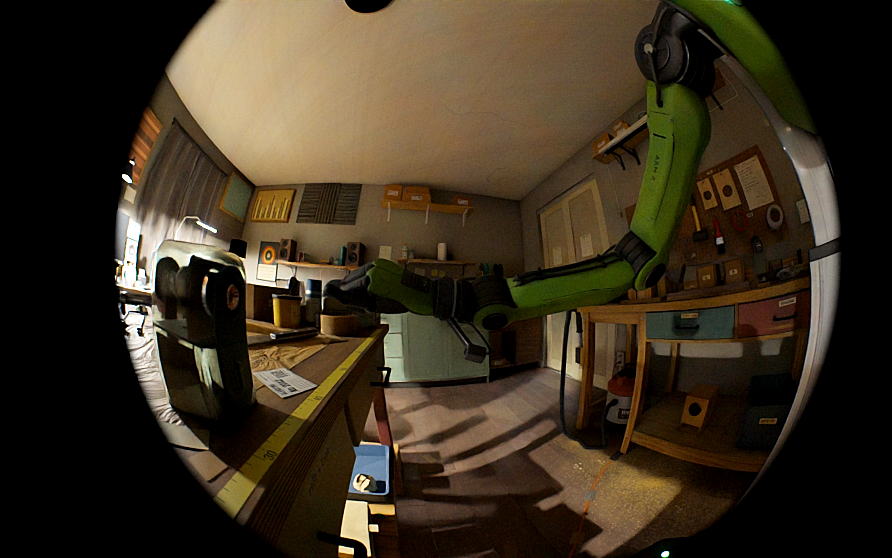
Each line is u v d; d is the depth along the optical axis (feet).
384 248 8.094
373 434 2.978
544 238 8.795
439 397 5.314
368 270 0.805
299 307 1.388
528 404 4.728
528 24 2.370
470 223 9.540
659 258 0.828
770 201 0.931
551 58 3.148
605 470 1.667
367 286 0.761
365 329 1.804
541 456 2.495
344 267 6.762
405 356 5.861
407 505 1.280
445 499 1.523
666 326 2.038
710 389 1.314
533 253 9.265
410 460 2.387
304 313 1.540
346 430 0.543
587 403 3.252
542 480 1.848
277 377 0.430
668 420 1.758
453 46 2.964
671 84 0.402
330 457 0.329
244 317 0.278
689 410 1.392
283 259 5.920
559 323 7.451
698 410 1.377
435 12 2.093
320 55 2.310
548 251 8.516
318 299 1.590
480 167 7.764
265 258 6.075
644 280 0.902
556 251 8.001
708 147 2.174
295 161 5.694
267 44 1.207
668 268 3.413
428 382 6.071
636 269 0.900
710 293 1.534
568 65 3.250
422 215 8.903
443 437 3.281
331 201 7.621
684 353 2.683
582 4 1.623
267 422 0.201
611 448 2.174
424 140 6.069
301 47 1.853
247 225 5.868
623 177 4.722
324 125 4.520
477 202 9.886
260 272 5.865
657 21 0.219
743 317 0.926
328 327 1.320
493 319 0.918
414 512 1.166
